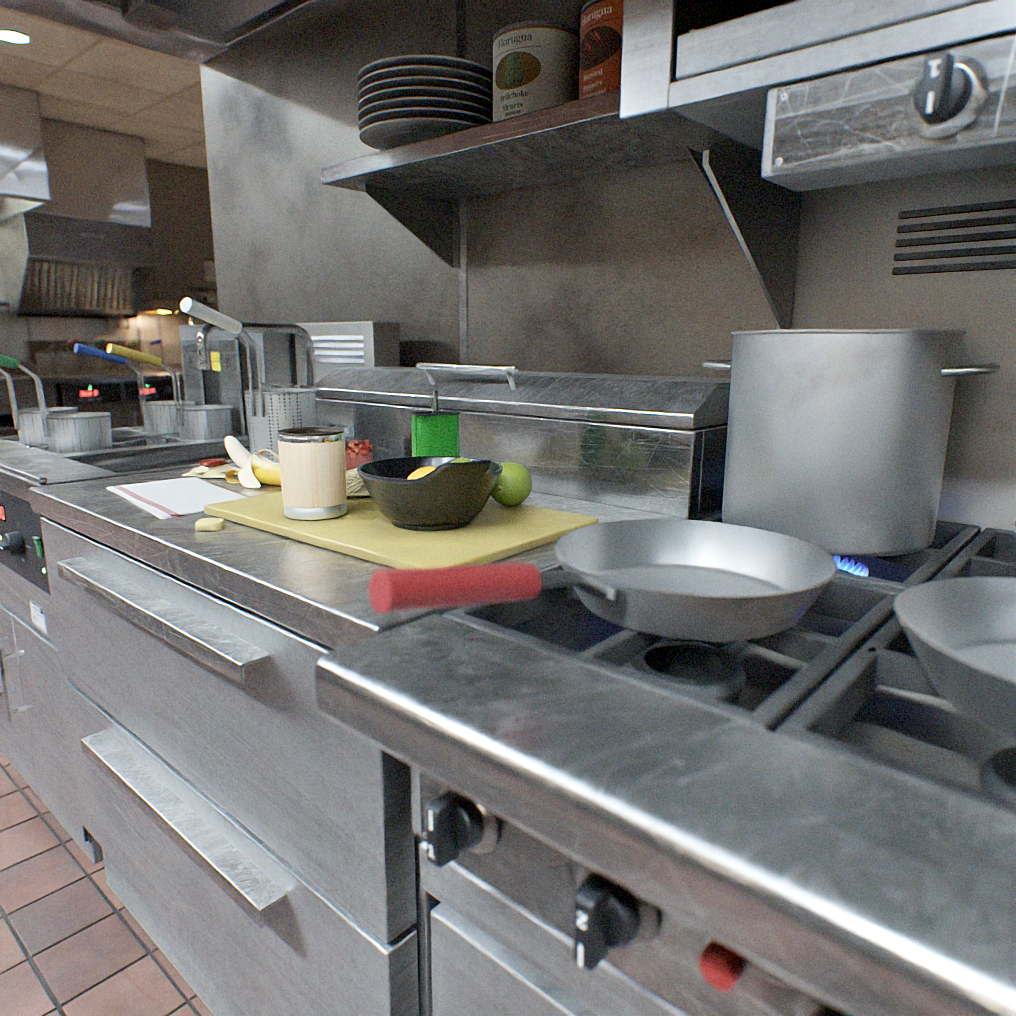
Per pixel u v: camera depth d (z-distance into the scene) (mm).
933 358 785
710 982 454
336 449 929
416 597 456
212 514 1007
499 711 481
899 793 394
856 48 593
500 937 604
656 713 479
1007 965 285
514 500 999
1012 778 508
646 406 1046
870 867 338
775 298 1046
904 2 567
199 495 1138
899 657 562
